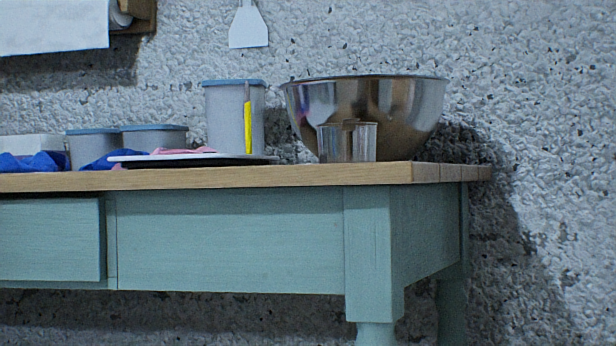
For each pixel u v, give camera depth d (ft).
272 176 3.396
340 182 3.306
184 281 3.672
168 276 3.697
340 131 3.686
